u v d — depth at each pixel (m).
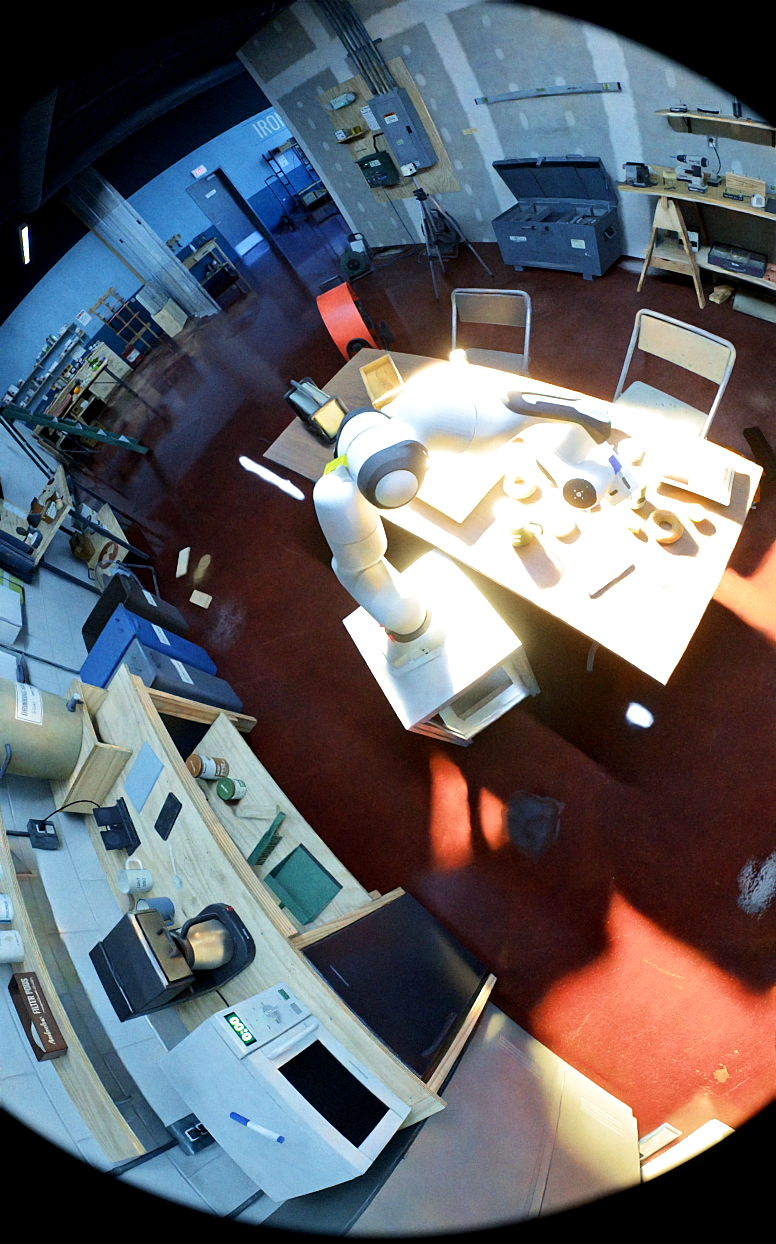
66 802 1.170
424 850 1.634
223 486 3.236
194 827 1.085
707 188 1.199
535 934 1.312
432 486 1.274
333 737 2.014
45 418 3.539
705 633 1.447
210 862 1.020
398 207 3.358
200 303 6.571
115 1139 0.322
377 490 0.618
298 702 2.172
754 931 0.925
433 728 1.257
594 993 1.107
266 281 5.286
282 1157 0.386
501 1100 0.712
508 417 0.639
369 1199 0.313
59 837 1.158
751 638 1.343
